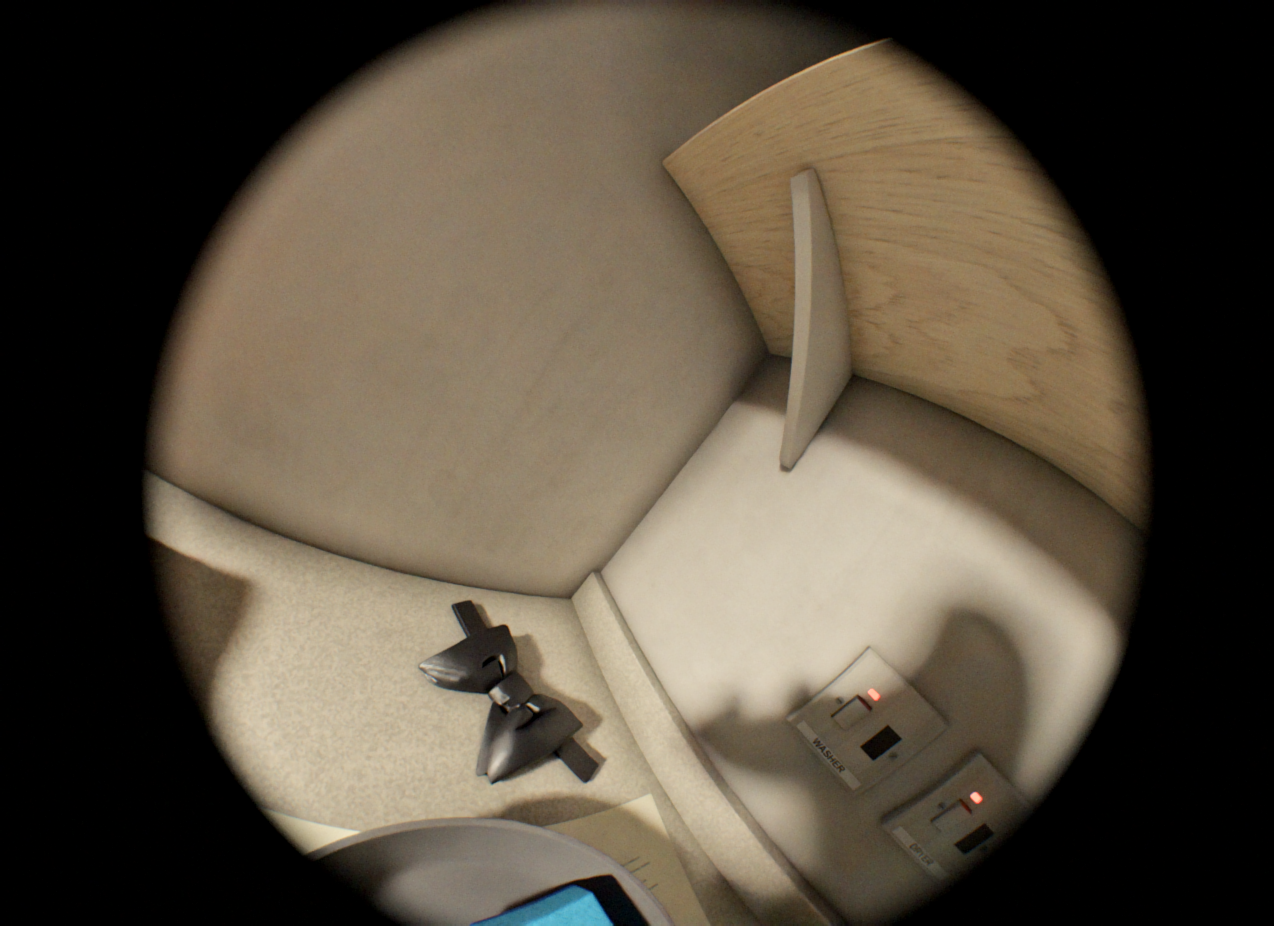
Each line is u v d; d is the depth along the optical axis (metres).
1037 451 0.060
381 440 0.121
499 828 0.050
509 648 0.175
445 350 0.122
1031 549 0.057
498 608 0.226
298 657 0.053
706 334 0.217
